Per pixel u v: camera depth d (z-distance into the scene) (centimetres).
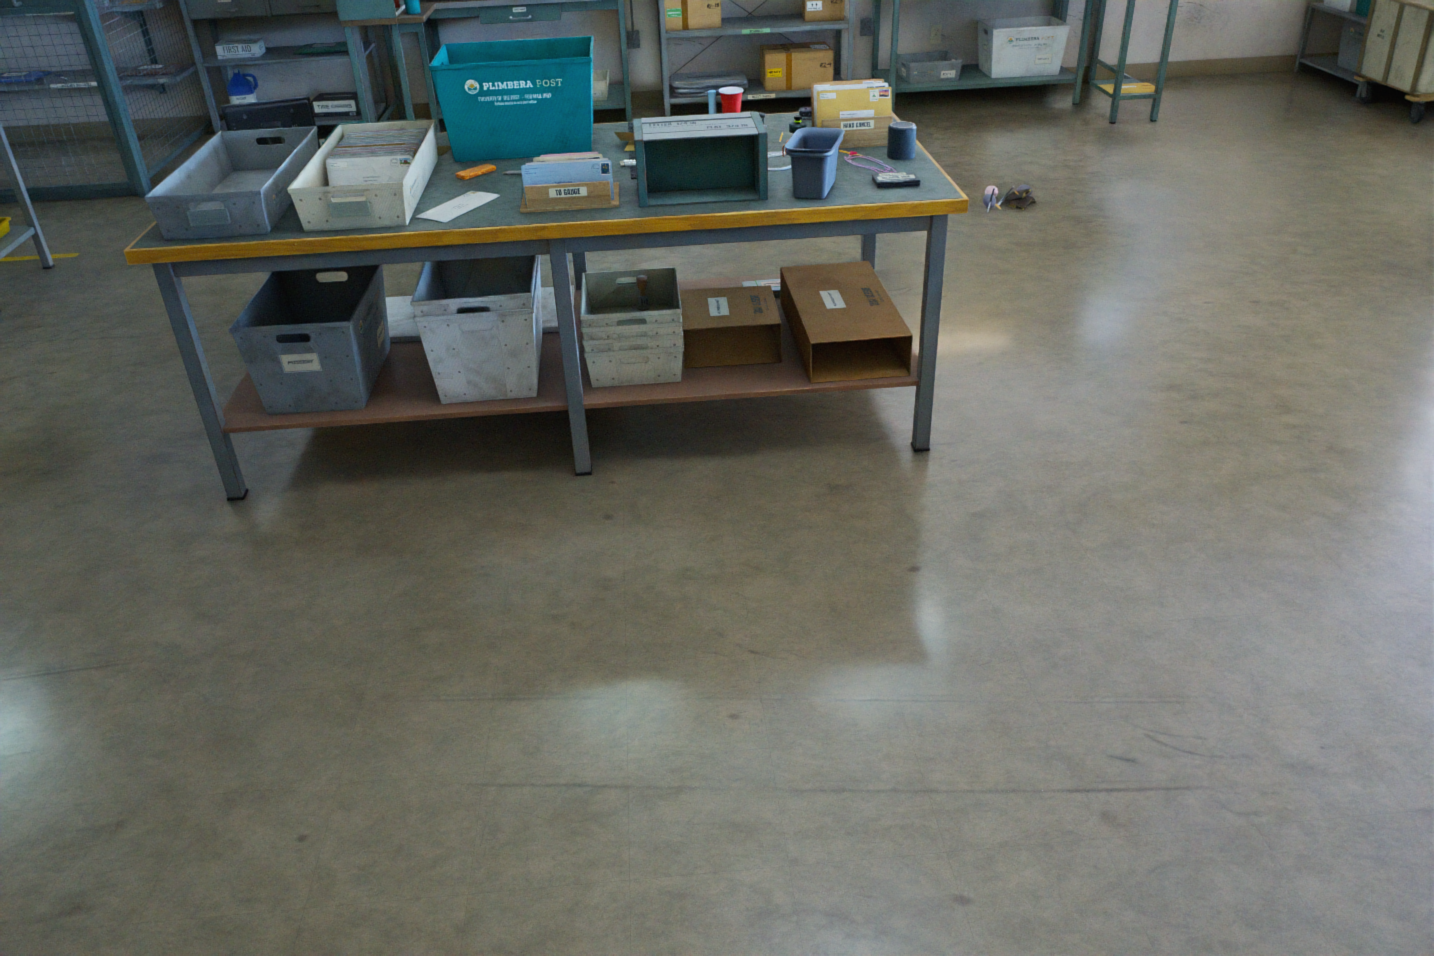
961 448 336.0
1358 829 211.1
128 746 241.9
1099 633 261.7
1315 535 291.6
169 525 316.1
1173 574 279.8
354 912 203.6
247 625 276.1
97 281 482.9
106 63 550.1
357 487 329.8
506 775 230.7
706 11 651.4
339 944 198.0
